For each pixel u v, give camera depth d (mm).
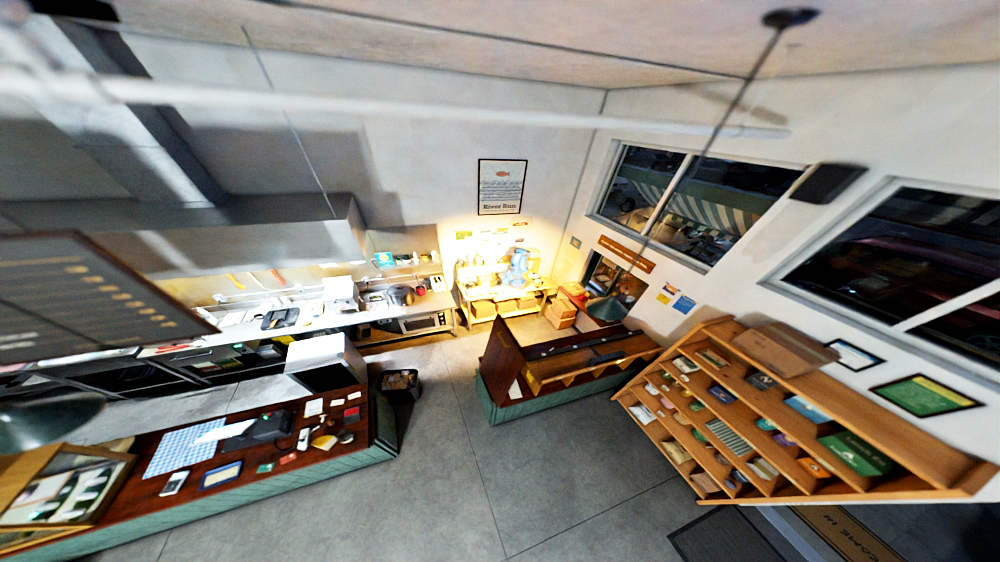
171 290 2585
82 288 888
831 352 1475
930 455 1189
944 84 1035
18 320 900
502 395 1928
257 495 1997
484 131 2389
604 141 2644
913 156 1134
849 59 1038
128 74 1547
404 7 815
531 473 2429
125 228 1535
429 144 2328
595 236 3130
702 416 2194
